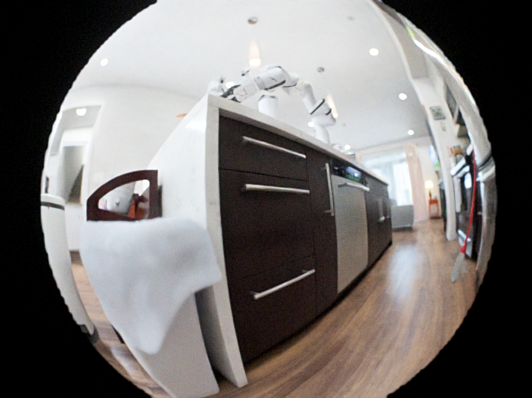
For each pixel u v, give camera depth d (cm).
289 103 348.6
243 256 52.6
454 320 27.9
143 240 25.4
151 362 23.0
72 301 27.2
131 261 22.6
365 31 136.4
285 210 67.9
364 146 605.6
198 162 46.2
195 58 193.1
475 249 63.8
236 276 49.9
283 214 66.9
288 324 62.1
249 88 75.1
